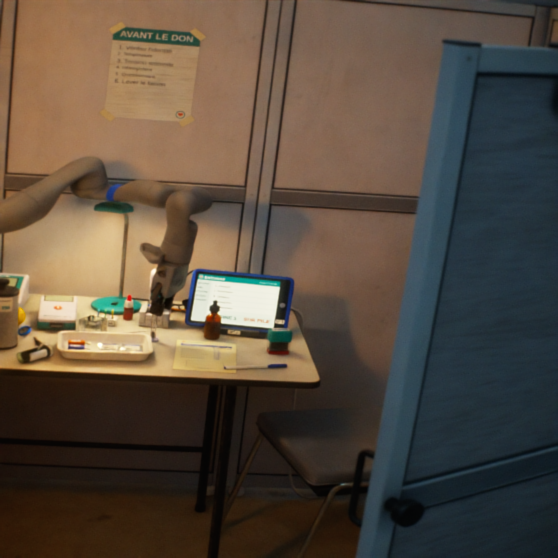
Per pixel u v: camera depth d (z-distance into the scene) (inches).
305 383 109.95
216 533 117.42
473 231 56.10
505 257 58.08
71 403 136.95
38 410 136.94
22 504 135.95
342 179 129.78
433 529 62.93
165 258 111.86
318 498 144.06
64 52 122.18
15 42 121.34
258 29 123.00
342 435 123.11
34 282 131.18
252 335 120.73
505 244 57.73
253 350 117.23
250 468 142.03
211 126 126.42
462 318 57.91
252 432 140.25
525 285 59.72
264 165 128.24
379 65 125.45
